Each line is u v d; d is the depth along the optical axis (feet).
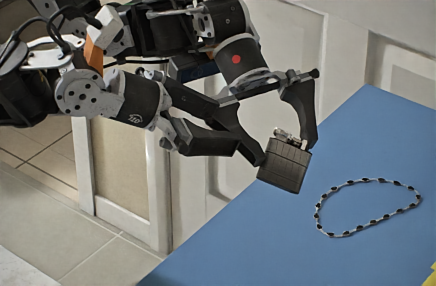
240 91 4.686
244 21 4.749
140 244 9.361
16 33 4.217
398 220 5.643
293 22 7.247
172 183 8.817
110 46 5.048
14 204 9.763
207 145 4.272
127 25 4.956
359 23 6.888
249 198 5.776
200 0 4.955
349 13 6.900
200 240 5.523
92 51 4.032
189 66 4.849
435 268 5.365
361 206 5.728
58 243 9.369
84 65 4.045
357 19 6.883
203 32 4.783
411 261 5.406
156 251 9.295
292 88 4.680
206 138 4.166
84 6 5.306
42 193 9.887
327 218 5.654
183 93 4.485
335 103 7.330
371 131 6.234
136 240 9.400
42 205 9.754
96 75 4.033
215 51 4.702
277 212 5.690
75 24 5.122
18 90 4.142
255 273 5.339
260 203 5.745
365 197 5.784
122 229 9.482
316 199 5.771
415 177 5.914
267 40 7.463
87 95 4.040
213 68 4.927
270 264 5.389
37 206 9.743
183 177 8.694
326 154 6.069
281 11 7.280
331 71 7.220
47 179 10.036
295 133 7.712
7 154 10.324
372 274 5.335
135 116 4.177
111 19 3.979
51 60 4.061
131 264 9.171
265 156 4.509
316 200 5.765
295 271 5.351
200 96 4.499
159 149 8.642
